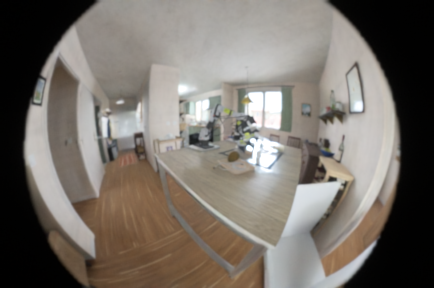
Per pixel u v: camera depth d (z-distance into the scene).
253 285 0.320
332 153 0.717
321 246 0.312
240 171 0.611
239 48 1.223
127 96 3.359
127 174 1.986
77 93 0.515
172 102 2.175
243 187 0.458
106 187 1.361
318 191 0.438
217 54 1.479
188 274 0.460
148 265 0.449
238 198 0.387
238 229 0.263
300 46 0.679
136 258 0.470
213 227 1.019
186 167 0.658
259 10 0.344
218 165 0.697
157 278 0.349
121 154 3.322
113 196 1.209
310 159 0.940
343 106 0.516
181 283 0.359
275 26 0.519
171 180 1.971
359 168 0.241
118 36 0.435
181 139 2.109
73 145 0.670
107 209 0.909
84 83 0.639
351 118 0.378
